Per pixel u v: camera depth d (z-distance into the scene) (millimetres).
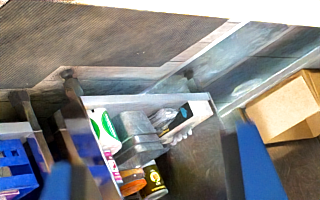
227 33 3250
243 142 101
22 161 2852
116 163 3123
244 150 100
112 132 2960
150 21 2822
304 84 3460
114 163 2965
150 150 3087
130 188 3337
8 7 2320
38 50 2664
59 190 103
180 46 3161
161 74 3379
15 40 2528
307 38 3748
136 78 3300
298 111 3492
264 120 3574
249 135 101
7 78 2766
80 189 103
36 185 2849
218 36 3246
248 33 3358
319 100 3449
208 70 3582
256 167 97
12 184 2773
